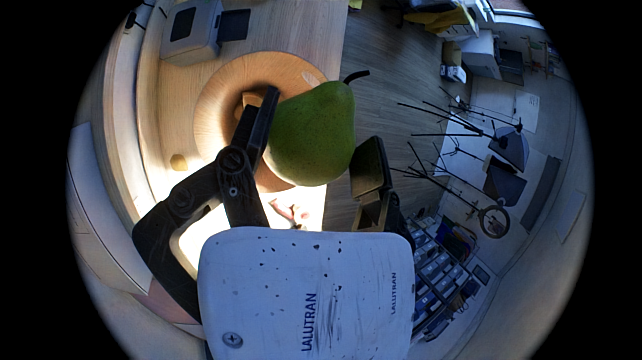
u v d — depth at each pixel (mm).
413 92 1709
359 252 54
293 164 86
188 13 120
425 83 1706
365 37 1164
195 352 219
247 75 246
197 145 212
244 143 56
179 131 380
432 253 2346
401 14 1002
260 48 373
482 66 1443
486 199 2303
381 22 1096
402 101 1716
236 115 404
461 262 2036
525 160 1024
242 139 56
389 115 1745
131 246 86
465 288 1496
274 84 363
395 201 93
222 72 165
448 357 796
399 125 1875
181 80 300
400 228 96
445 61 1572
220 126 332
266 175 373
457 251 2208
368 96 1530
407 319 54
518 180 1134
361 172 108
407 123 1912
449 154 2749
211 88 182
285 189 320
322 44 440
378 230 80
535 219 1104
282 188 325
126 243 77
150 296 123
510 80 1194
